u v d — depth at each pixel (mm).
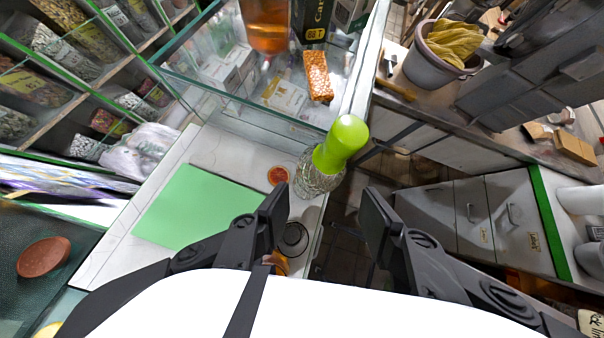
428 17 1829
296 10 253
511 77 438
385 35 2289
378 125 712
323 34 277
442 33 530
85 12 670
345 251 1176
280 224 86
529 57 395
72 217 283
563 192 533
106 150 763
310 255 327
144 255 265
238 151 356
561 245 477
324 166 151
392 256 59
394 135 740
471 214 740
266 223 69
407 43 2155
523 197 594
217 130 365
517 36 378
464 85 592
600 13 308
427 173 1289
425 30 554
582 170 587
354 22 302
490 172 766
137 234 264
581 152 598
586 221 528
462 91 572
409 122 637
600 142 635
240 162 348
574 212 517
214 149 348
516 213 597
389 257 61
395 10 2603
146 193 296
